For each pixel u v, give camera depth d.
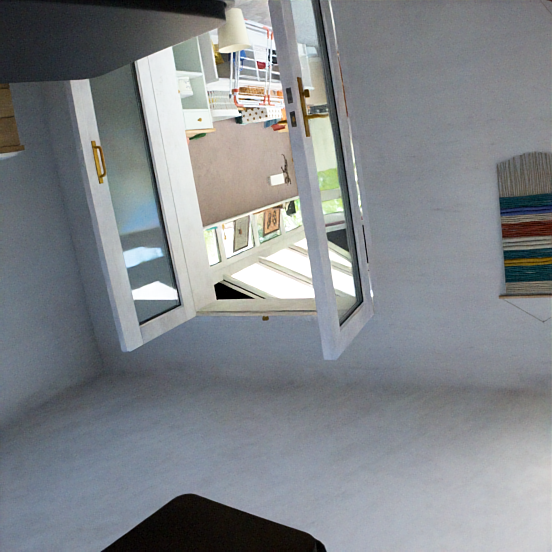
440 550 1.604
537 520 1.633
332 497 1.988
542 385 2.464
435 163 2.445
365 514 1.855
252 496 2.075
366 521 1.816
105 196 2.703
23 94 3.293
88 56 0.063
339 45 2.490
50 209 3.491
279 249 6.202
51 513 2.113
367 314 2.686
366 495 1.963
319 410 2.710
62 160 3.500
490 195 2.372
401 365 2.795
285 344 3.085
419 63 2.351
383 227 2.642
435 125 2.398
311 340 3.000
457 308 2.581
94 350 3.791
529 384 2.494
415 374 2.769
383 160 2.551
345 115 2.545
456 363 2.656
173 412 2.951
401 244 2.623
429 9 2.263
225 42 3.796
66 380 3.542
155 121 3.035
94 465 2.480
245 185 5.337
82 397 3.352
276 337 3.099
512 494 1.795
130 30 0.056
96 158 2.645
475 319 2.554
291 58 2.008
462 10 2.202
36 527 2.020
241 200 5.261
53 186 3.517
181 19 0.056
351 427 2.488
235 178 5.179
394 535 1.717
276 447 2.421
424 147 2.448
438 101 2.362
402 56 2.376
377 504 1.899
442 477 1.983
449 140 2.388
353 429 2.467
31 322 3.323
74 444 2.722
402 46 2.363
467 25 2.212
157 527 0.083
